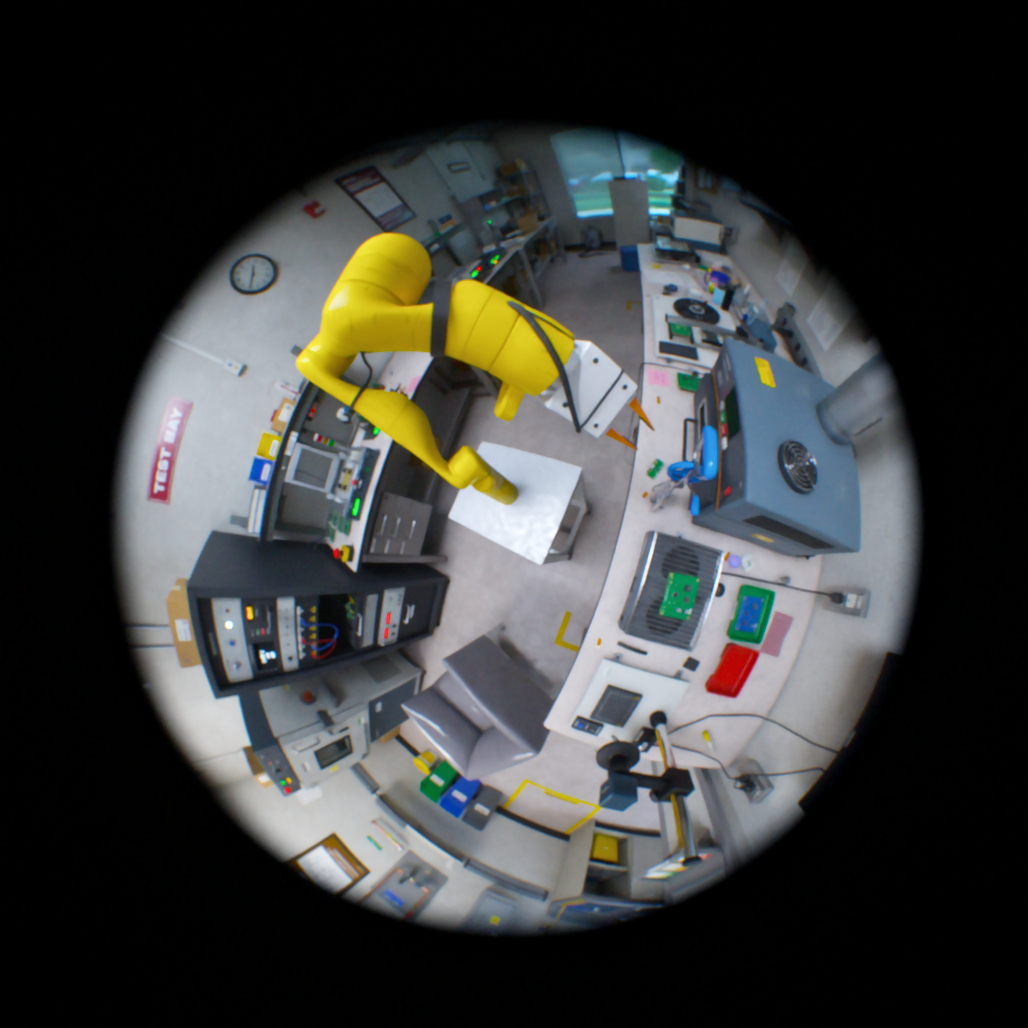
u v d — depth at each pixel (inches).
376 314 3.09
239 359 13.64
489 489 24.31
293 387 26.24
